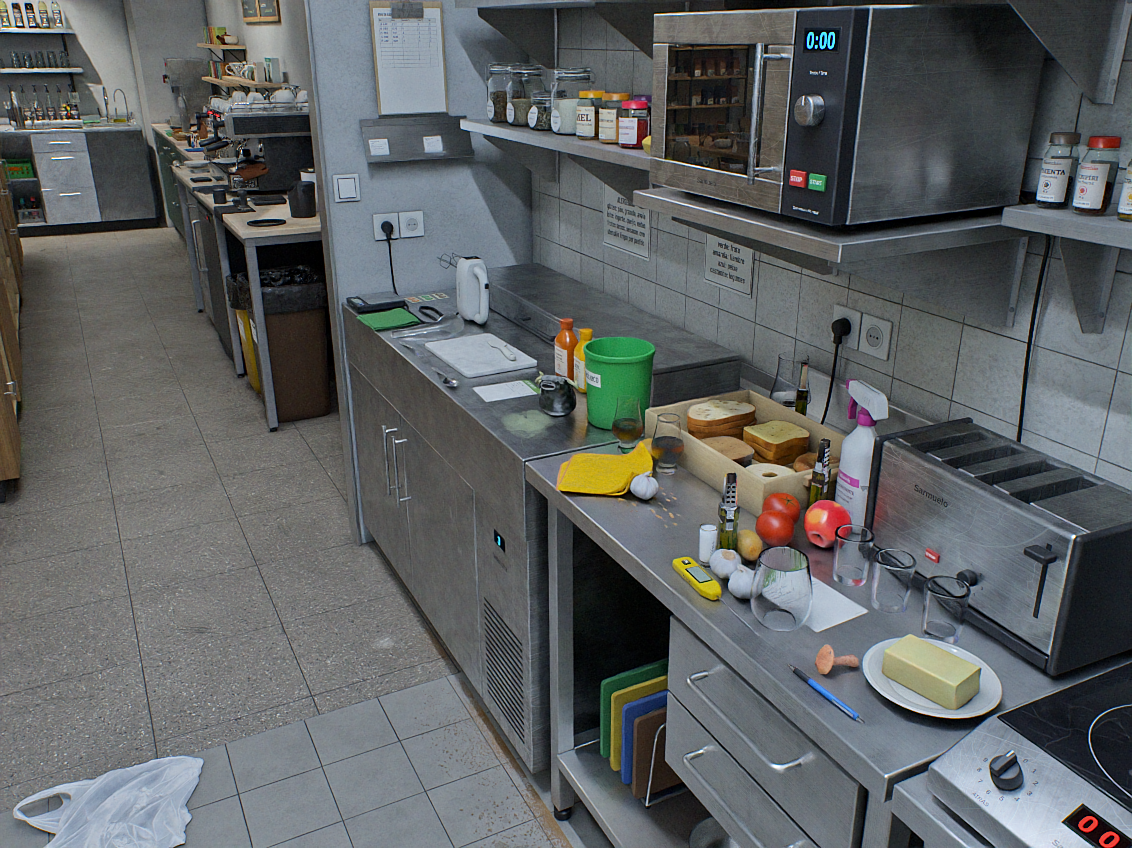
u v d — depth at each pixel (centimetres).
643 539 166.2
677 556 160.8
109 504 381.4
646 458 192.8
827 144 141.0
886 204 146.4
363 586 323.5
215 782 240.4
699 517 173.6
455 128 313.1
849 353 207.5
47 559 342.3
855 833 126.4
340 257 312.8
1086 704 112.6
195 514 372.8
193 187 515.1
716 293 247.1
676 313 265.5
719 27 158.5
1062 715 110.8
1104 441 158.6
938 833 107.5
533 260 343.6
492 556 226.0
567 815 227.0
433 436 249.2
